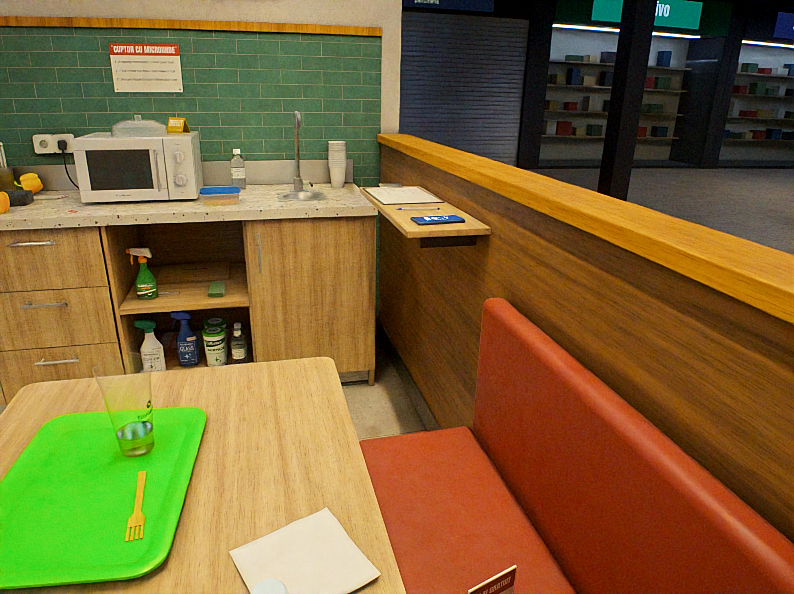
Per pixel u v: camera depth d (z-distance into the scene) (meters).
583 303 1.118
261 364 1.291
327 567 0.737
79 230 2.048
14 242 1.987
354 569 0.734
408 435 1.521
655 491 0.820
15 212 2.062
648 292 0.923
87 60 2.359
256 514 0.834
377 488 1.315
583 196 1.211
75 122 2.432
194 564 0.740
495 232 1.516
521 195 1.308
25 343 2.142
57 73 2.346
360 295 2.439
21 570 0.711
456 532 1.185
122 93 2.440
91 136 2.211
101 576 0.690
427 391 2.287
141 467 0.922
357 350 2.533
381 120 2.786
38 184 2.386
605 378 1.060
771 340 0.695
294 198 2.521
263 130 2.653
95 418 1.031
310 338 2.451
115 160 2.166
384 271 2.937
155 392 1.160
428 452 1.451
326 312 2.426
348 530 0.808
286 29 2.508
